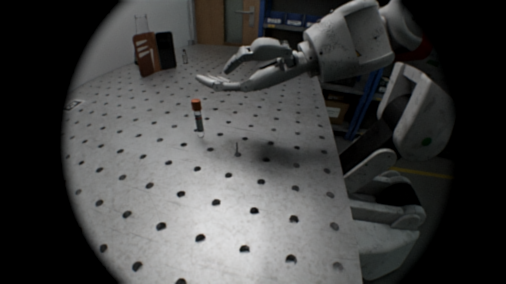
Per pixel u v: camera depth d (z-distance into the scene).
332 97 1.650
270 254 0.185
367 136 0.578
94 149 0.292
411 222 0.586
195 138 0.341
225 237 0.196
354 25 0.207
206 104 0.461
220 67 0.760
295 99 0.529
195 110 0.299
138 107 0.428
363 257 0.569
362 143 0.585
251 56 0.204
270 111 0.454
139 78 0.606
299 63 0.235
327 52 0.222
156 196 0.231
